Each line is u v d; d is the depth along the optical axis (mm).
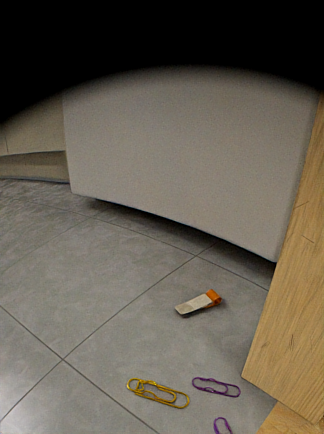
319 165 144
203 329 424
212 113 282
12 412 344
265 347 321
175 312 437
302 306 251
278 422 360
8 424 336
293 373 321
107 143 413
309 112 213
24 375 372
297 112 222
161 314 434
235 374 390
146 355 396
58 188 712
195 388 376
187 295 457
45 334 408
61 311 431
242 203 395
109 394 365
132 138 382
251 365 358
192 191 426
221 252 525
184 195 441
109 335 410
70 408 353
